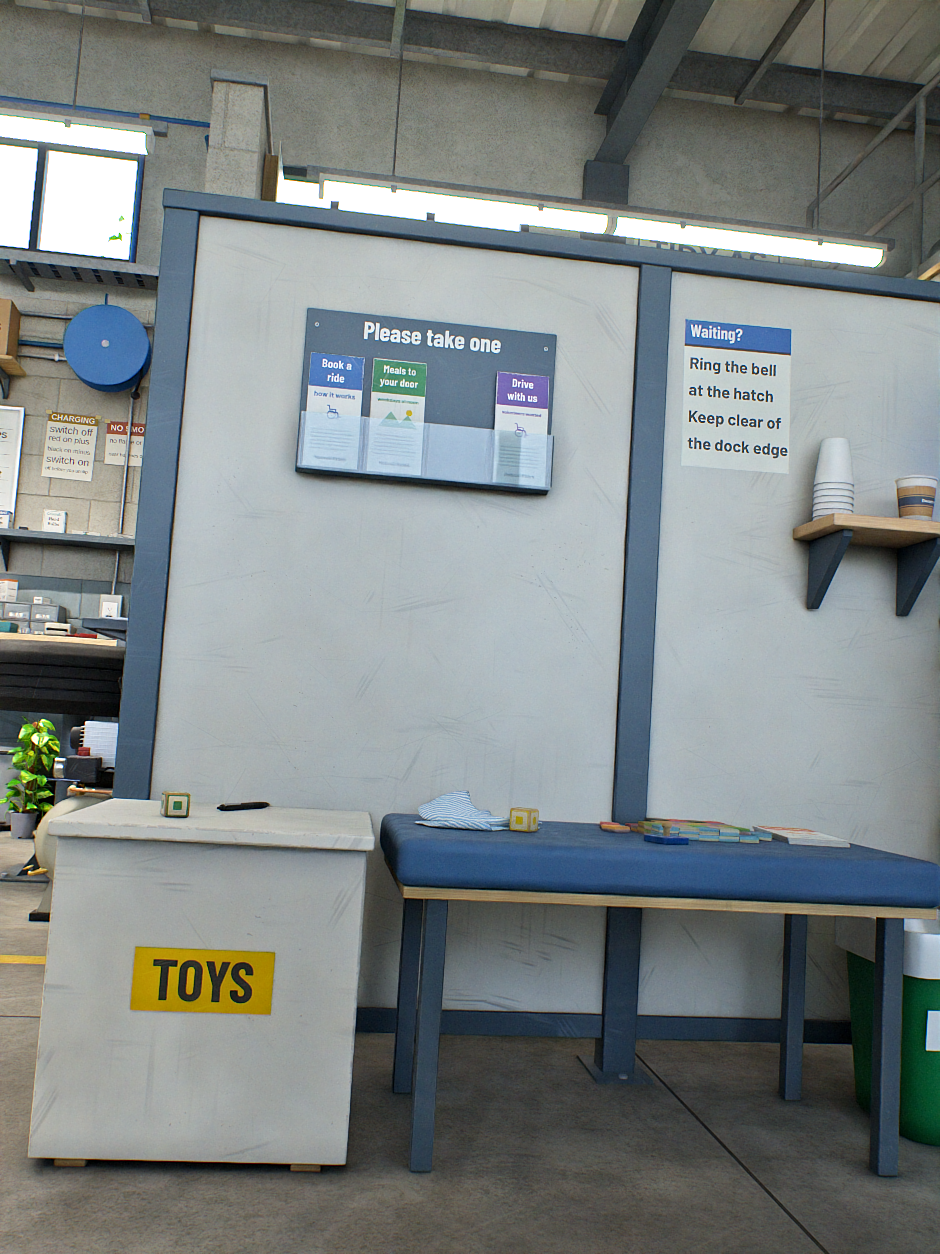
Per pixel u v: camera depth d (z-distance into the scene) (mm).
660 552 2095
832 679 2121
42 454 5654
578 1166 1562
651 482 2090
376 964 1962
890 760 2124
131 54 5963
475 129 6195
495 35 5850
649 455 2094
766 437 2141
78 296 5822
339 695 1991
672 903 1557
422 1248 1289
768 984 2056
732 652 2098
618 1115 1781
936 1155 1691
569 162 6255
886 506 2165
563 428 2088
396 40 5680
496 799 2015
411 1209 1390
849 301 2189
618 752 2040
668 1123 1759
